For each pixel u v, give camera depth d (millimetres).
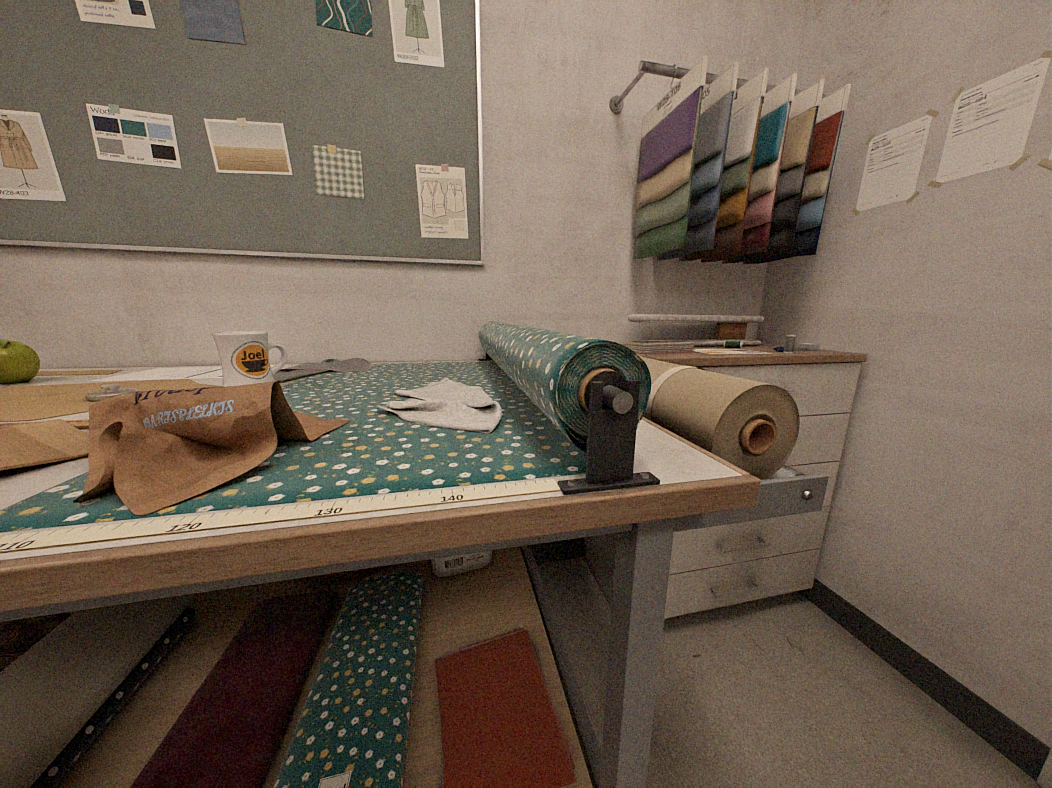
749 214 1119
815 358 1050
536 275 1251
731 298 1452
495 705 690
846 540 1205
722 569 1166
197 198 981
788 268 1367
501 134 1128
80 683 649
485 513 294
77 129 898
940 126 939
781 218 1112
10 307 953
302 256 1063
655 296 1373
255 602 962
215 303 1054
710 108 1006
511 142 1140
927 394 985
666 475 363
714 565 1154
